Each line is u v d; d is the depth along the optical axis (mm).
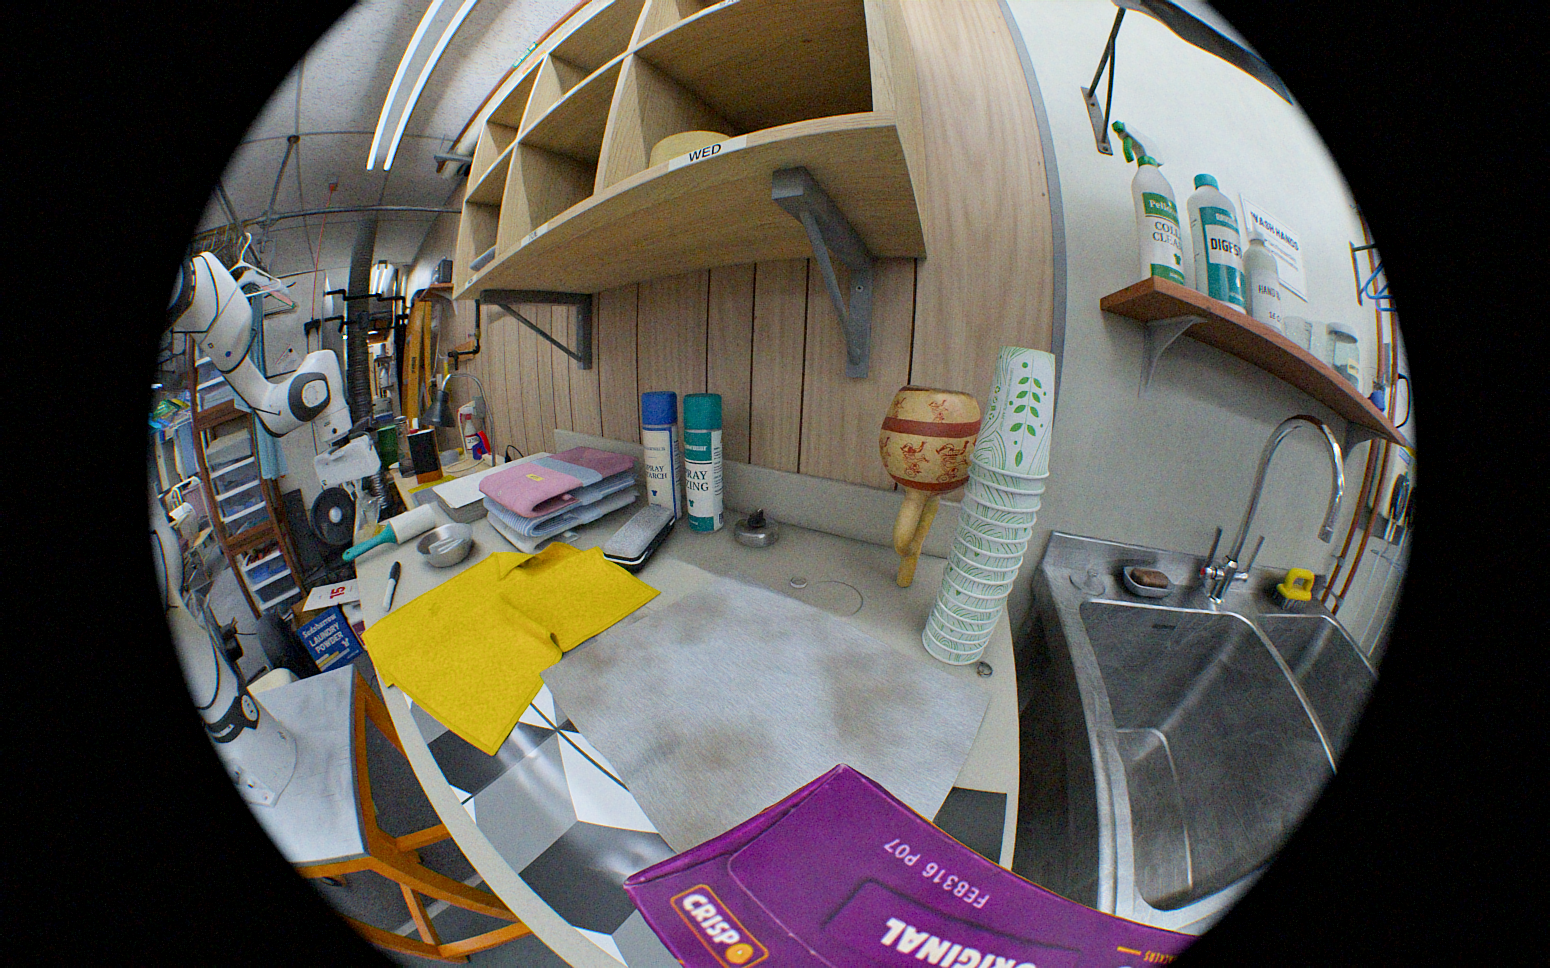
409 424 1445
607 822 150
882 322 513
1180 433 328
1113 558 413
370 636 215
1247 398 233
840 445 600
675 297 660
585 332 776
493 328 1061
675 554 538
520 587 384
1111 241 308
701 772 206
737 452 694
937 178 400
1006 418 260
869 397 556
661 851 137
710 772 208
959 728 244
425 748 140
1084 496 436
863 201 289
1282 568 193
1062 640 322
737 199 300
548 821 134
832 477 622
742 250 489
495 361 1098
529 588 389
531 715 224
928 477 372
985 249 410
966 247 422
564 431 915
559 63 271
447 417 687
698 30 178
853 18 158
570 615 369
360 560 335
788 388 612
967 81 300
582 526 597
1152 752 268
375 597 279
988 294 430
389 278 1795
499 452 1251
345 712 159
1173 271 211
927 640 359
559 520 535
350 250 1016
